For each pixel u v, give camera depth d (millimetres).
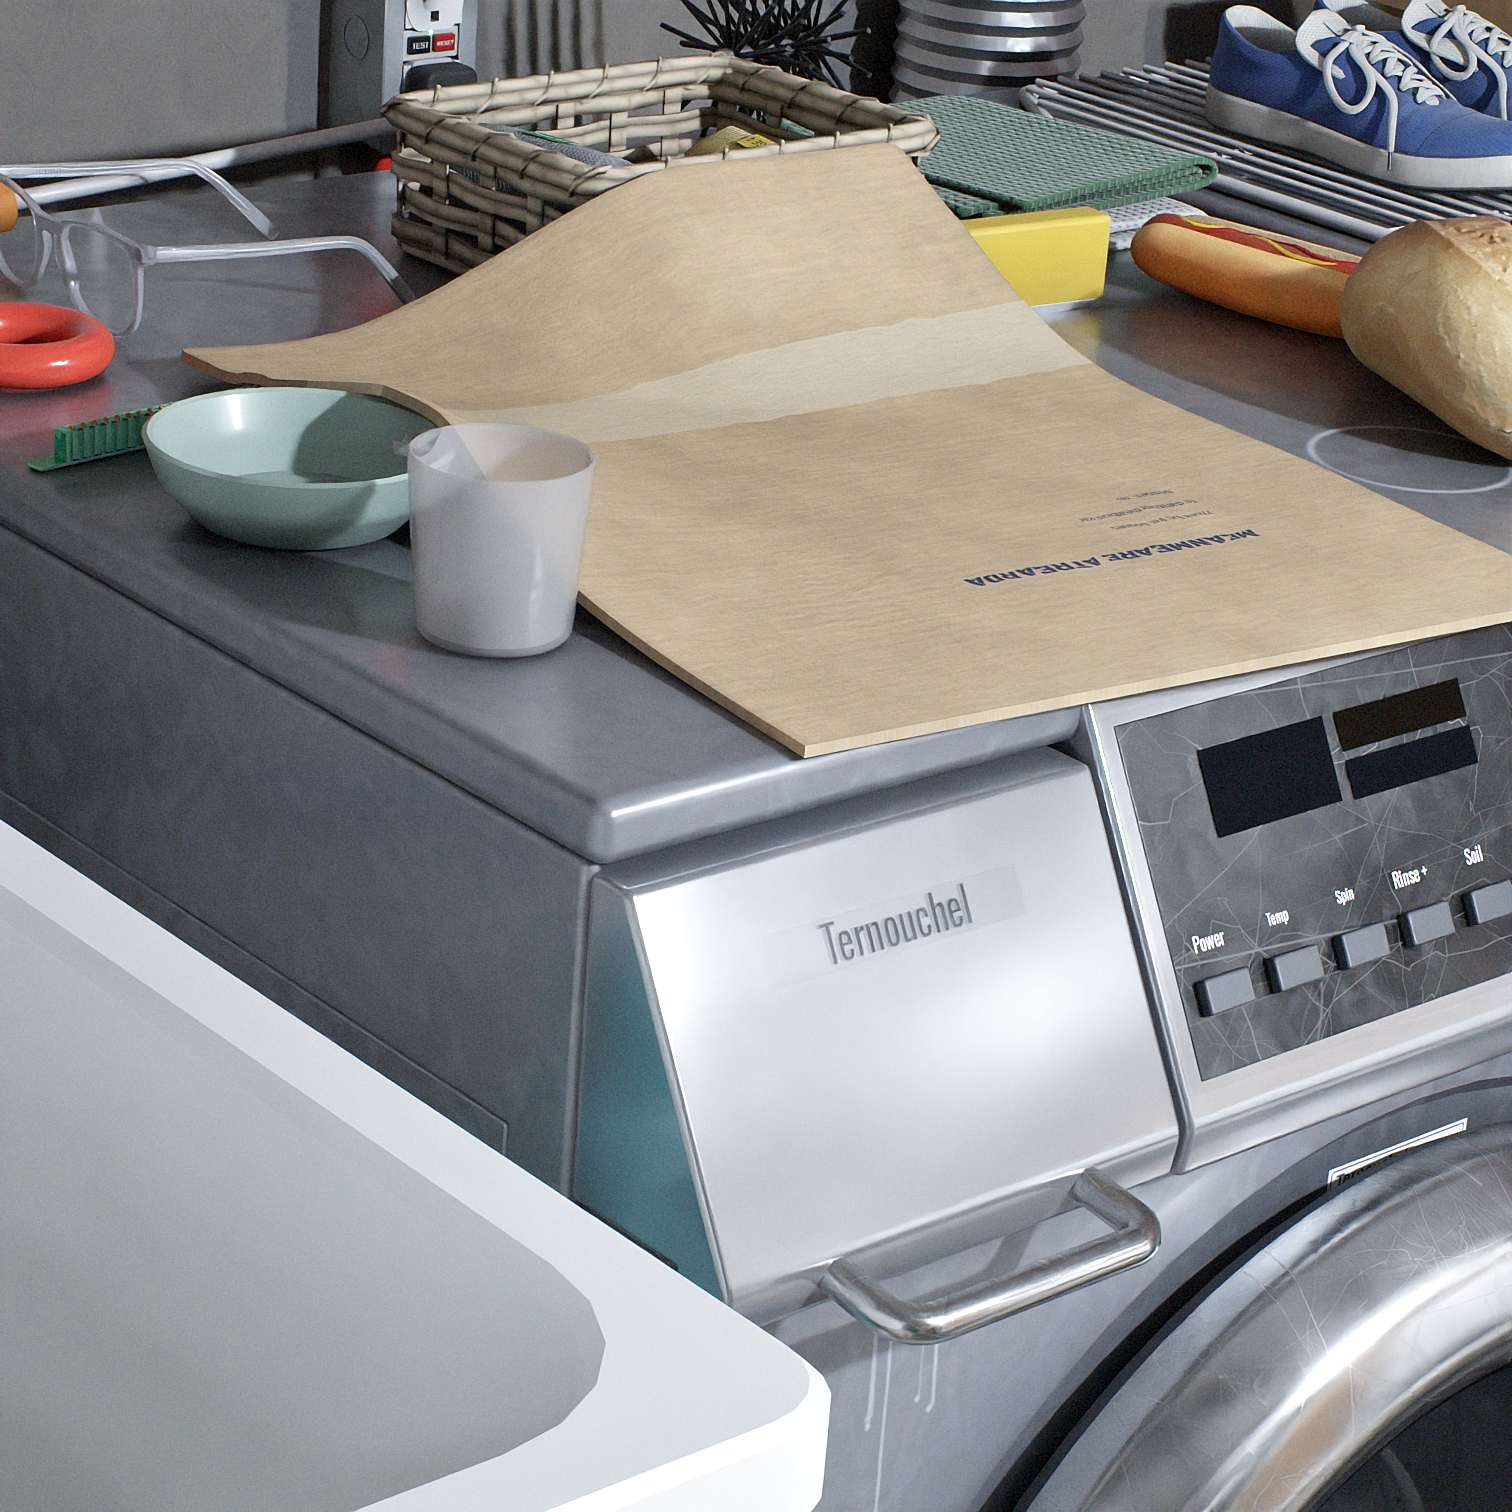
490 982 1272
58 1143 936
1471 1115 1486
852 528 1449
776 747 1263
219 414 1451
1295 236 1908
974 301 1667
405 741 1283
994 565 1423
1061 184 1816
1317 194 1934
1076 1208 1315
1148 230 1776
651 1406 757
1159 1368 1365
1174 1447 1348
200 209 1796
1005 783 1314
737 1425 753
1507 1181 1429
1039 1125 1298
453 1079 1299
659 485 1471
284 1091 866
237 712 1357
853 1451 1302
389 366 1580
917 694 1303
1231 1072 1352
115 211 1783
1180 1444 1348
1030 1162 1293
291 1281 869
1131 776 1344
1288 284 1727
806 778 1263
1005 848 1307
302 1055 879
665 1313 788
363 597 1359
